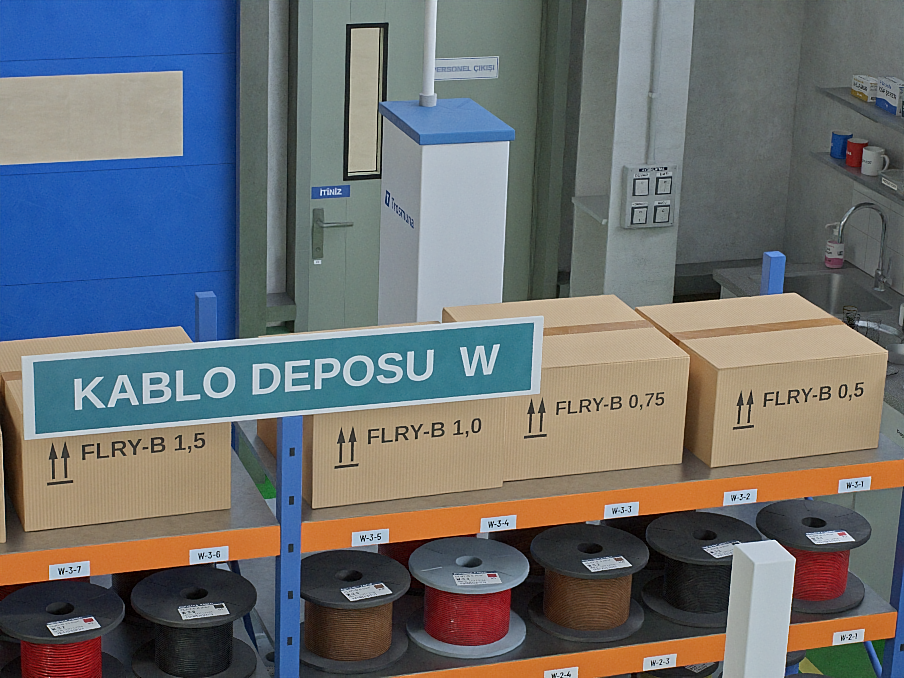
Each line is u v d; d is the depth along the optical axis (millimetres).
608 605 4541
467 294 5745
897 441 7456
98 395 3963
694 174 9162
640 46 8311
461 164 5616
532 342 4214
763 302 4840
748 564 2763
